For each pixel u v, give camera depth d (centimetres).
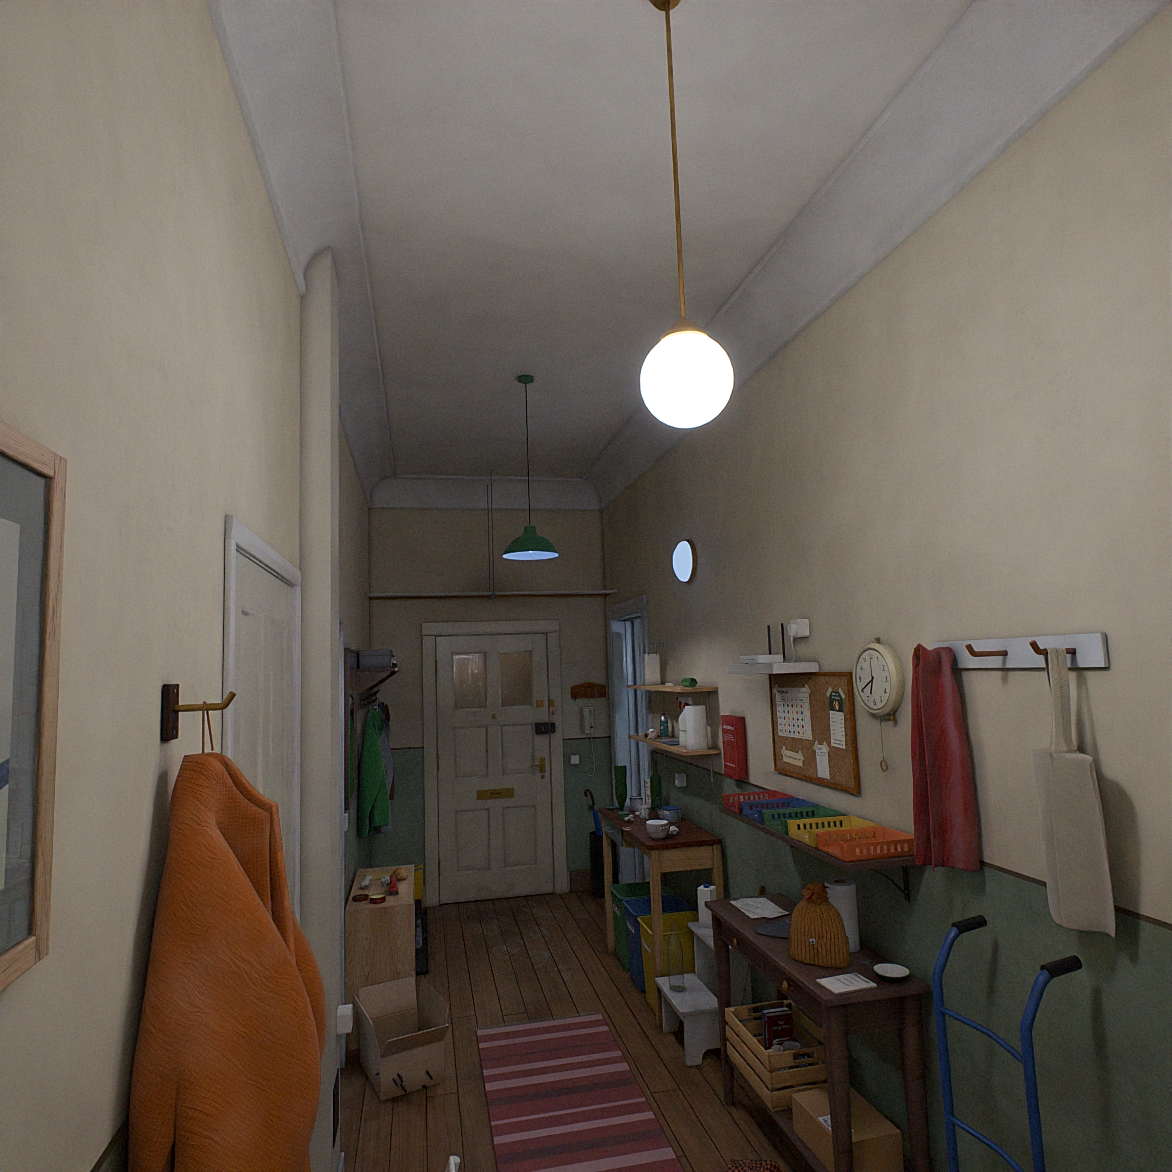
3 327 75.8
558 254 292.9
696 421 165.1
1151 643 166.4
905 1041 238.4
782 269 305.9
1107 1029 178.2
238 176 177.9
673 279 315.1
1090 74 179.6
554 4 182.4
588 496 660.4
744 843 378.2
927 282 237.7
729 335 364.0
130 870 106.9
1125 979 173.5
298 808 242.8
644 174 246.9
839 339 287.6
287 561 227.9
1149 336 165.9
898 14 188.7
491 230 275.3
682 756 466.7
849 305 280.6
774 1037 308.7
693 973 388.8
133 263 111.0
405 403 448.9
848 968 252.5
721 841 400.8
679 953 398.1
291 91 201.8
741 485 376.5
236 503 171.9
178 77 133.4
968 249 219.9
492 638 631.6
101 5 100.7
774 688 341.4
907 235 246.5
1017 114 200.1
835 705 291.4
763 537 353.1
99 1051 96.0
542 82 206.6
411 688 613.7
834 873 295.7
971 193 218.4
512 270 303.4
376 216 264.4
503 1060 356.9
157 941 110.2
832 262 286.9
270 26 180.3
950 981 231.2
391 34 189.3
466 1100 325.8
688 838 403.9
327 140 223.9
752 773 368.1
